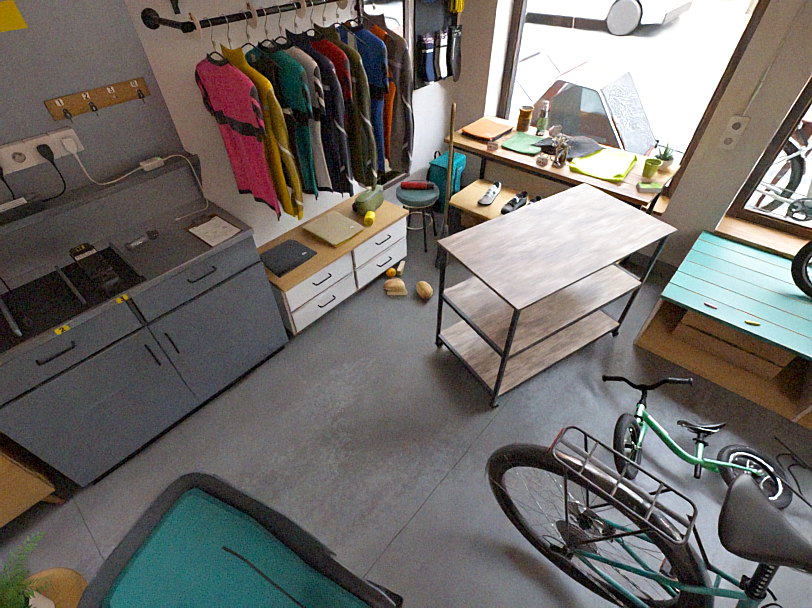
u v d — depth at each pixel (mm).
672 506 1799
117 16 1526
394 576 1646
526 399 2210
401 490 1888
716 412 2117
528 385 2273
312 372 2387
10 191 1499
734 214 2579
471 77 3074
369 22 1957
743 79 2077
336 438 2084
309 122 1898
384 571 1660
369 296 2837
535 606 1561
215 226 1884
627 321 2590
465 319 2015
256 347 2269
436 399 2229
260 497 1887
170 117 1815
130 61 1617
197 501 741
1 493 1602
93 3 1462
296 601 968
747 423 2067
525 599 1578
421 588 1614
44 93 1477
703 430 1951
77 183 1675
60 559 1731
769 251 2370
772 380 2197
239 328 2110
